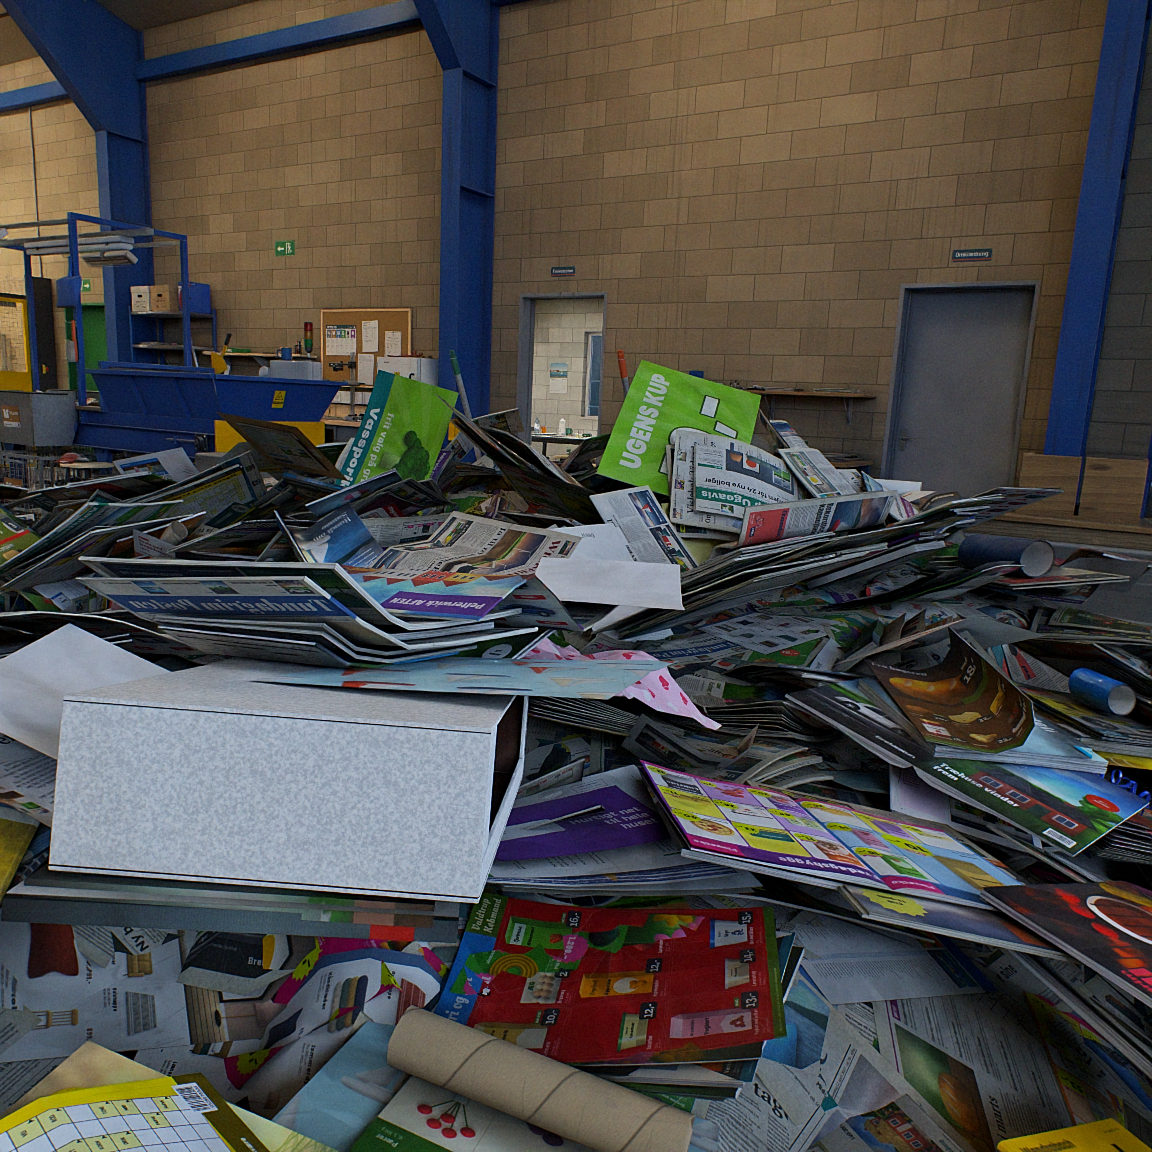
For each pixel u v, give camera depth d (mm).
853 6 6525
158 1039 774
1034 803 1209
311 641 869
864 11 6492
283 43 9164
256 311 10048
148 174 10634
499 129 8154
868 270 6705
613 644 1733
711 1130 761
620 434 2377
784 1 6761
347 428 8698
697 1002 770
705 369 7455
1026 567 2200
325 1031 780
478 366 8541
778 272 7045
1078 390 5687
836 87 6654
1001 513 2991
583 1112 670
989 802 1180
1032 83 6030
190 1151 531
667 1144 655
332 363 9059
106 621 1031
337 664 872
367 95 8862
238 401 5936
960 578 2023
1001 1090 925
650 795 1095
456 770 625
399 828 625
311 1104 667
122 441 6466
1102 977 1214
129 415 6385
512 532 1705
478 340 8491
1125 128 5392
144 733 627
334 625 838
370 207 9029
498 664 996
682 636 1925
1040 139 6047
